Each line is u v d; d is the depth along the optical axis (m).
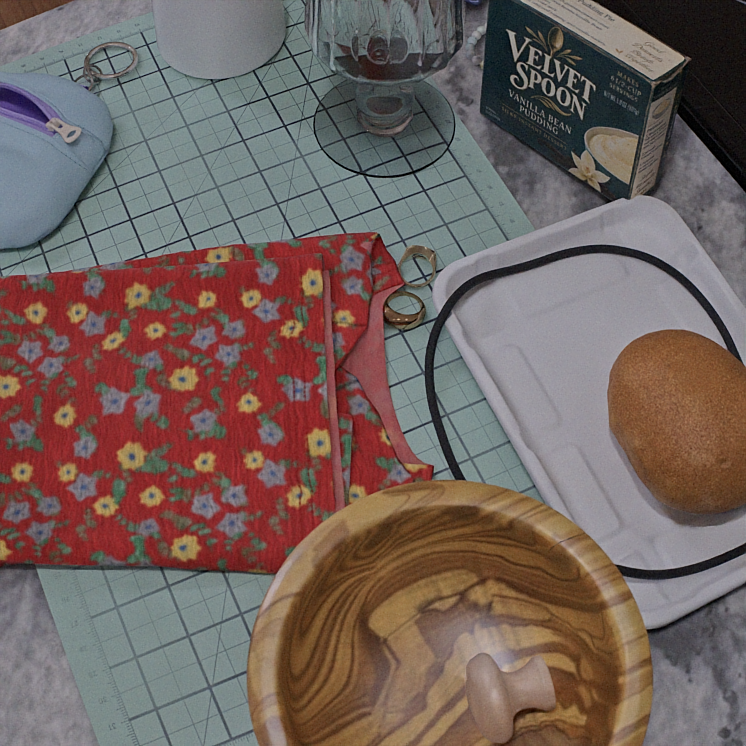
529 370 0.545
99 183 0.611
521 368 0.545
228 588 0.496
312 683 0.446
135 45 0.665
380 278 0.571
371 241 0.572
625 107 0.539
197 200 0.603
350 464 0.520
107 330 0.552
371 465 0.519
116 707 0.469
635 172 0.564
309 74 0.648
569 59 0.549
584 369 0.546
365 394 0.540
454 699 0.458
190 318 0.553
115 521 0.500
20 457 0.518
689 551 0.497
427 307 0.567
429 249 0.575
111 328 0.552
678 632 0.484
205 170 0.614
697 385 0.474
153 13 0.633
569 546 0.430
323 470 0.514
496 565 0.464
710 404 0.467
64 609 0.491
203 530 0.497
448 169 0.611
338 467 0.515
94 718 0.467
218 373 0.538
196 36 0.618
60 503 0.507
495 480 0.519
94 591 0.496
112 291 0.557
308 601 0.438
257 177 0.610
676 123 0.631
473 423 0.534
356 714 0.450
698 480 0.462
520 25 0.562
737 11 0.672
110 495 0.509
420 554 0.465
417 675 0.462
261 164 0.615
